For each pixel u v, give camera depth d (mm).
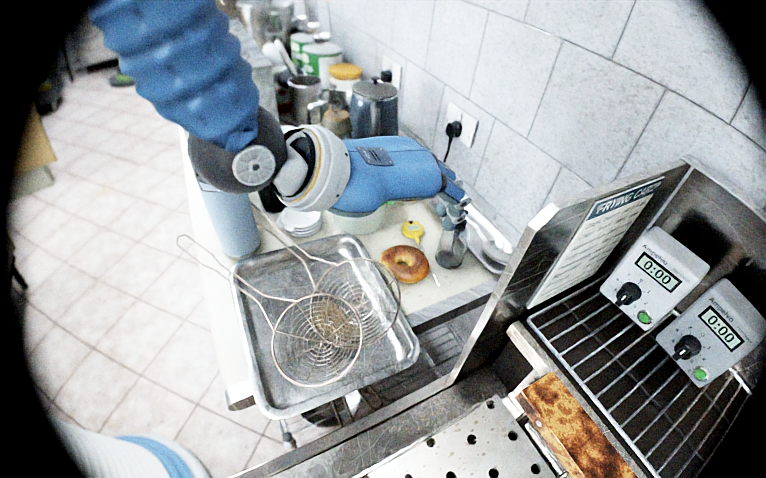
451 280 717
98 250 1750
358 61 1288
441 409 523
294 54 1369
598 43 507
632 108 494
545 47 594
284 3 1442
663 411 378
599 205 336
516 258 342
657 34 424
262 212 731
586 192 327
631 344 445
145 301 1572
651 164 494
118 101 3031
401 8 944
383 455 468
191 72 201
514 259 345
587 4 498
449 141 884
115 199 2053
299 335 591
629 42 464
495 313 414
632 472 328
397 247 734
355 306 644
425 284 703
